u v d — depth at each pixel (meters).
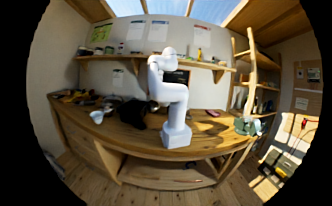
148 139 0.338
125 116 0.423
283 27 0.340
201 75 0.892
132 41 0.824
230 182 0.421
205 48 0.878
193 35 0.861
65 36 0.364
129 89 0.854
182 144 0.315
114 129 0.338
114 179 0.316
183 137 0.312
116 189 0.269
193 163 0.733
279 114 0.587
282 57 0.580
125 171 0.474
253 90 0.563
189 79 0.878
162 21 0.829
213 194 0.323
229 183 0.411
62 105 0.269
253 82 0.560
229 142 0.322
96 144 0.298
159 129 0.443
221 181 0.388
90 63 0.794
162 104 0.885
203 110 0.856
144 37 0.834
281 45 0.554
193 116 0.683
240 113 0.753
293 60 0.374
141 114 0.472
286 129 0.370
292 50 0.359
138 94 0.864
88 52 0.649
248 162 0.632
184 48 0.864
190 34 0.859
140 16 0.806
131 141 0.295
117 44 0.812
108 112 0.416
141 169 0.566
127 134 0.335
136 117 0.432
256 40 0.932
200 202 0.253
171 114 0.346
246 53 0.662
